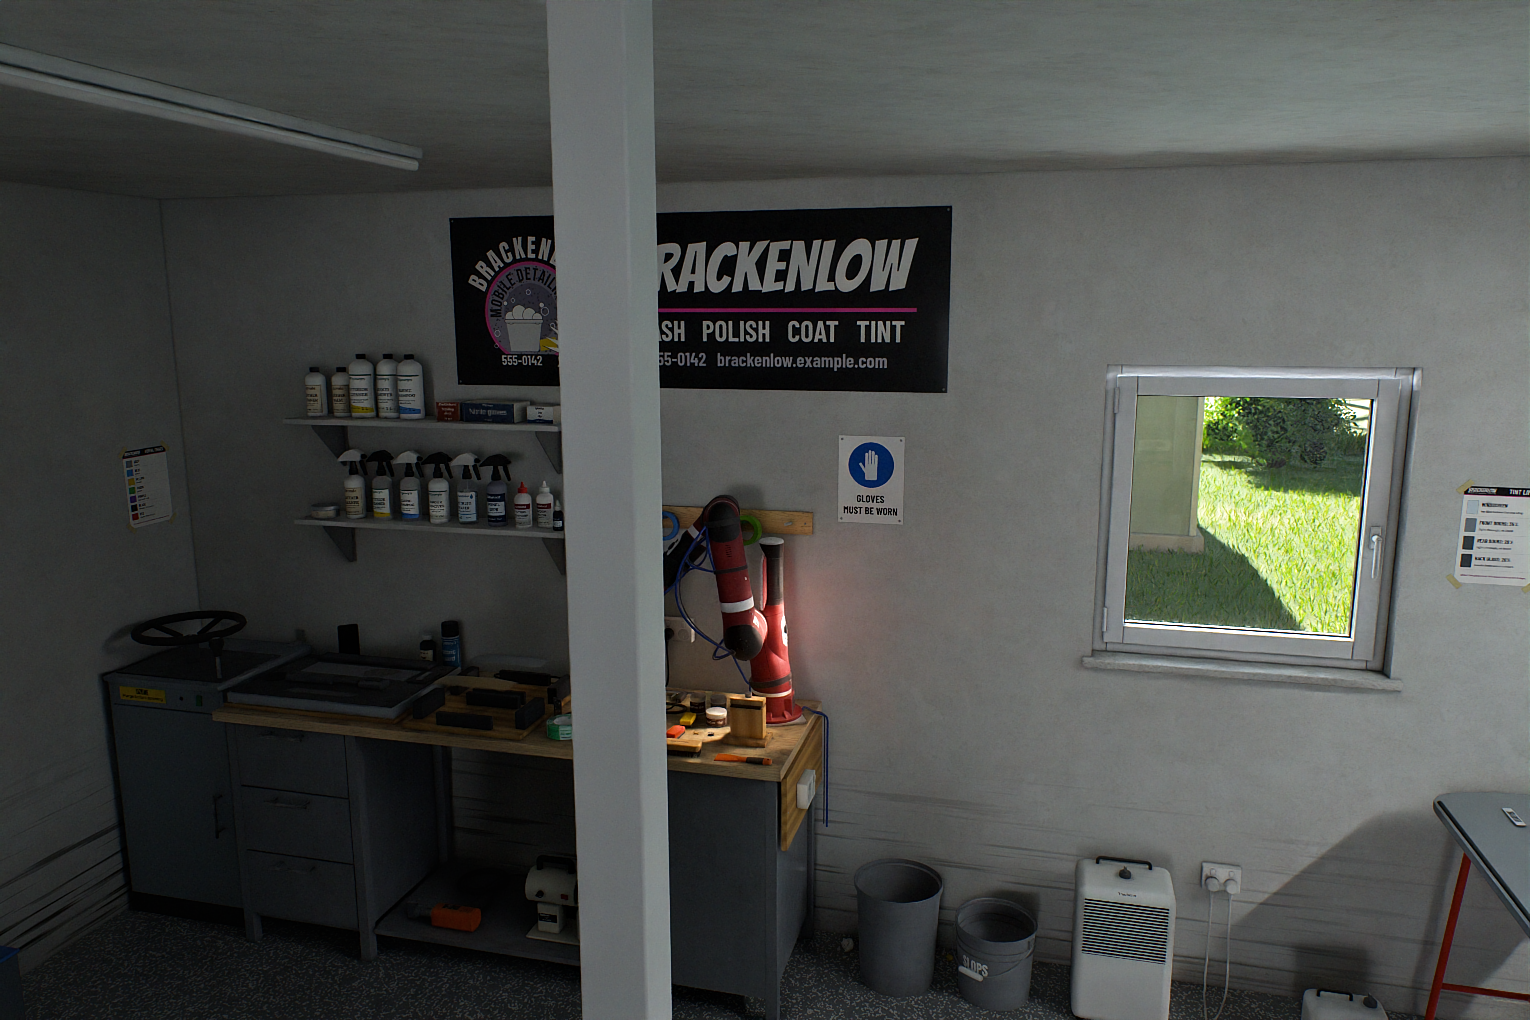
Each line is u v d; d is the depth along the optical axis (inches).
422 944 156.67
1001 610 145.51
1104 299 135.52
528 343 155.79
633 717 45.08
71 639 155.19
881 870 151.92
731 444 150.92
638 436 43.38
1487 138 109.65
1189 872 145.30
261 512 172.30
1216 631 141.28
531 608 163.20
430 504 157.84
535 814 169.31
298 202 161.17
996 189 136.45
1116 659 142.54
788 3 60.37
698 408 151.21
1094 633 145.89
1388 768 136.73
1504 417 126.82
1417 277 126.56
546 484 159.03
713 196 145.54
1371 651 136.81
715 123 99.77
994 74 78.95
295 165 128.57
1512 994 129.19
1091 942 136.80
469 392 159.57
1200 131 104.89
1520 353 125.30
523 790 169.09
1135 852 146.66
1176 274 132.96
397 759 159.03
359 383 157.11
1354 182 126.49
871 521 147.76
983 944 139.94
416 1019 140.16
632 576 43.99
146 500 167.03
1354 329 129.14
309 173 136.24
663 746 47.90
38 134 105.29
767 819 133.11
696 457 152.53
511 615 164.26
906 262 140.66
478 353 158.02
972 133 105.83
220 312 167.80
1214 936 145.95
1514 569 129.28
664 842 48.59
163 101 81.78
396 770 158.90
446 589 166.30
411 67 76.26
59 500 152.34
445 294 157.80
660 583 46.62
